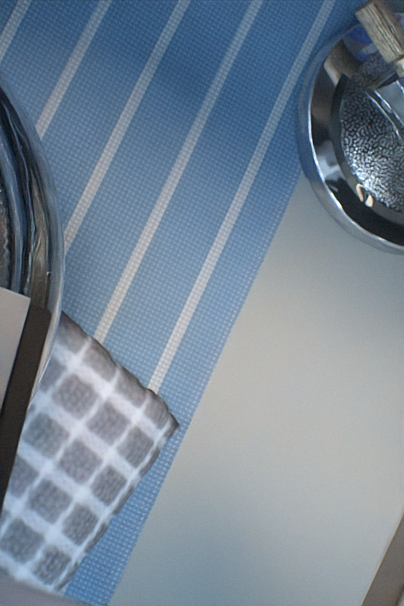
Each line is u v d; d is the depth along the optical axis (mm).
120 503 341
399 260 457
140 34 428
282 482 435
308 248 445
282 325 440
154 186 426
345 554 442
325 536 439
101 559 410
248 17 442
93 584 409
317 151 437
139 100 427
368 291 452
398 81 430
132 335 419
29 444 323
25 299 106
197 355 427
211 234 432
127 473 339
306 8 450
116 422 331
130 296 420
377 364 451
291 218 444
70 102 419
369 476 447
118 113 424
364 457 447
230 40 439
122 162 423
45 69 416
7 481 86
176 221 428
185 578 421
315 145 437
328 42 448
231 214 435
